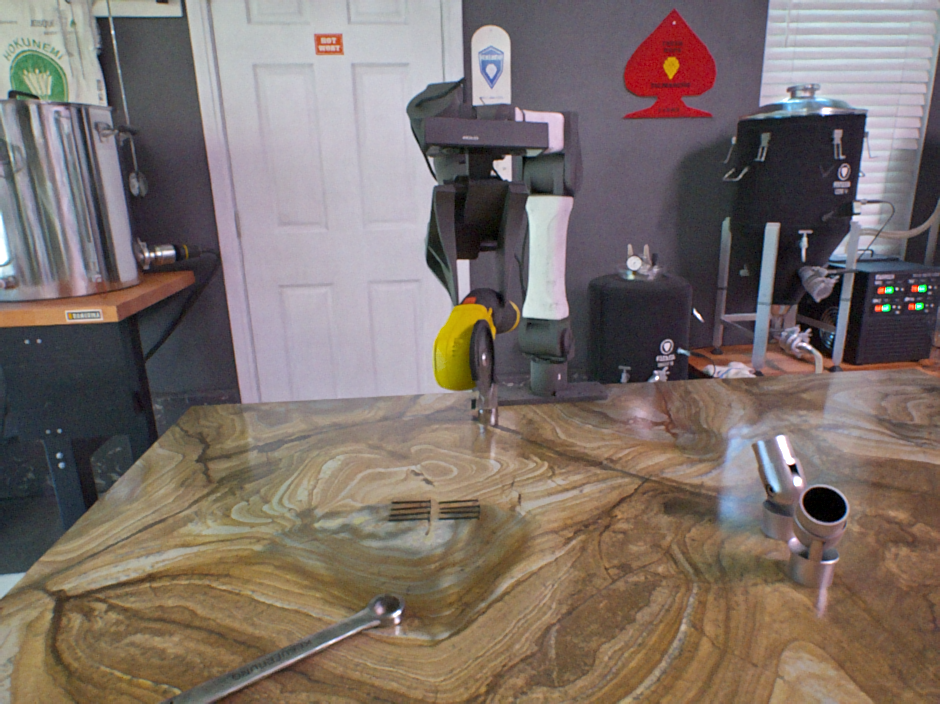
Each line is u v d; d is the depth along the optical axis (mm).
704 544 652
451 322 582
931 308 2269
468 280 2500
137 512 745
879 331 2277
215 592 596
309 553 654
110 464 2488
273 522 715
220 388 2525
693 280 2627
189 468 856
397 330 2544
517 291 2554
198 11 2142
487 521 706
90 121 1755
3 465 2441
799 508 555
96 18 2127
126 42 2157
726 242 2387
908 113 2553
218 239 2368
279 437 951
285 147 2307
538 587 591
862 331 2269
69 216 1738
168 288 2028
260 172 2320
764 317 2165
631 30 2330
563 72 2344
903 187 2642
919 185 2625
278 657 503
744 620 541
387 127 2328
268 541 678
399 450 895
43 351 1669
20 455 2438
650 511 718
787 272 2186
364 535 685
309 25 2206
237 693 478
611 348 2141
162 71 2193
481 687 478
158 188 2295
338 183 2361
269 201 2356
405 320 2536
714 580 595
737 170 2198
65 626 556
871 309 2246
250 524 713
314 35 2216
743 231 2197
